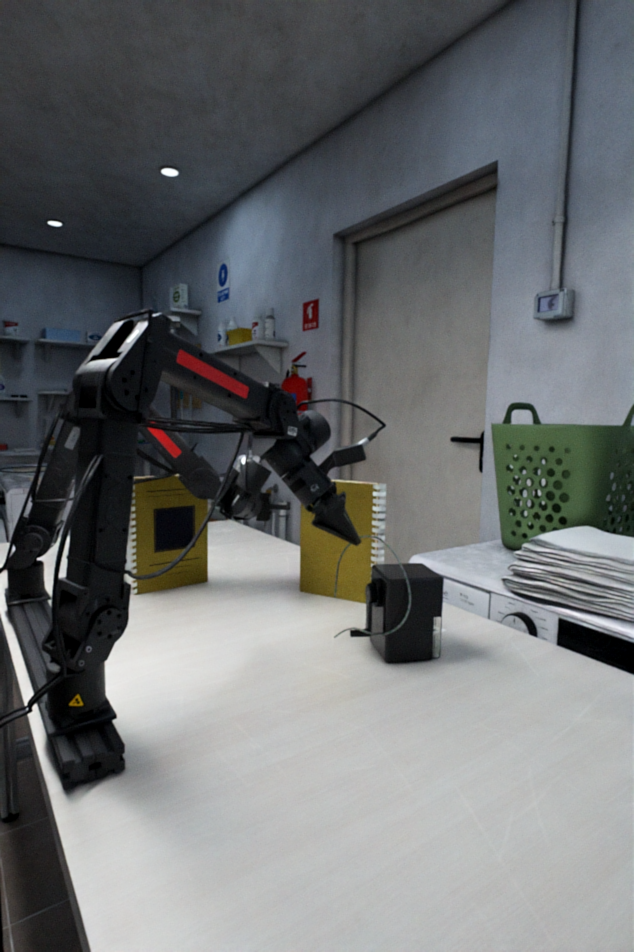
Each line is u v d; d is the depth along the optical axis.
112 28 1.995
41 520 0.964
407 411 2.488
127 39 2.053
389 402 2.585
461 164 2.038
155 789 0.538
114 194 3.509
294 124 2.632
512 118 1.851
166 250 4.659
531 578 1.053
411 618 0.814
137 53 2.131
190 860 0.453
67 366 4.955
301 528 1.134
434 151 2.143
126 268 5.158
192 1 1.859
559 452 1.223
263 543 1.579
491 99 1.916
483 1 1.838
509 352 1.906
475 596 1.143
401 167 2.297
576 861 0.458
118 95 2.415
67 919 1.269
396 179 2.325
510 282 1.889
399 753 0.601
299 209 2.948
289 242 3.046
